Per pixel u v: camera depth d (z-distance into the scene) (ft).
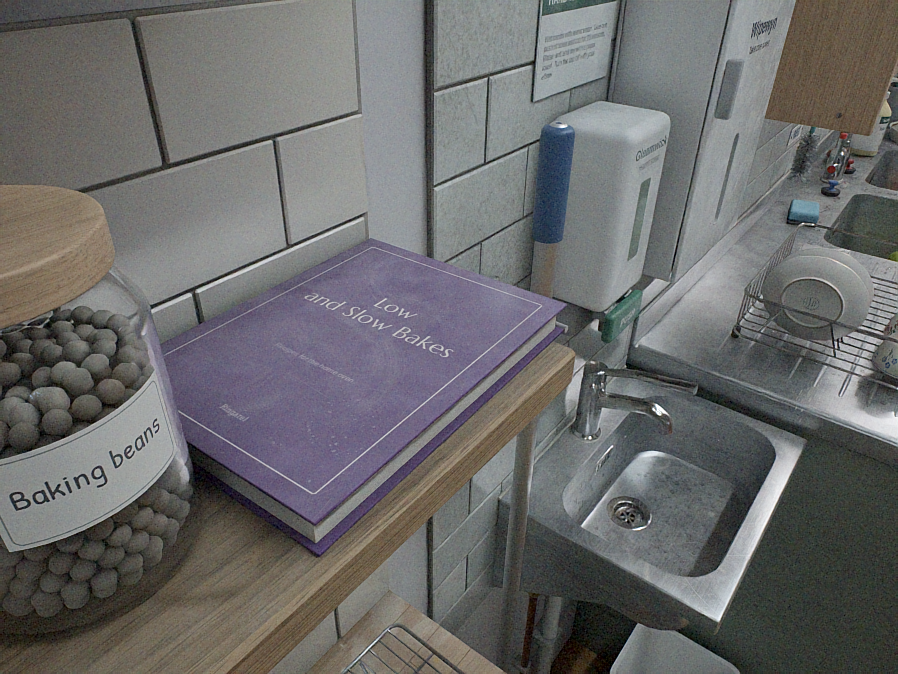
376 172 1.714
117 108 1.100
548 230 1.949
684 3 2.237
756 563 4.066
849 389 3.597
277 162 1.408
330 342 1.297
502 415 1.237
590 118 2.211
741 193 3.079
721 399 3.730
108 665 0.821
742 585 4.207
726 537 3.412
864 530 3.538
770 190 5.534
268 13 1.260
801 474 3.624
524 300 1.443
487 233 2.192
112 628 0.863
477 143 1.971
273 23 1.276
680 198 2.534
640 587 2.753
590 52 2.298
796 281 3.629
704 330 4.079
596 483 3.504
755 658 4.404
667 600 2.689
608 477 3.638
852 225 6.208
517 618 4.150
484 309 1.409
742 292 4.487
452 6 1.674
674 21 2.280
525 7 1.922
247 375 1.204
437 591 2.906
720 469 3.726
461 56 1.770
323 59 1.400
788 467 3.278
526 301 1.440
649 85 2.424
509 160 2.145
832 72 2.974
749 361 3.807
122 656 0.831
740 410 3.685
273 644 0.887
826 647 4.014
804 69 3.035
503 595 2.932
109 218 1.152
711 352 3.879
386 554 1.052
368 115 1.620
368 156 1.670
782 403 3.503
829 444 3.453
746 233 5.297
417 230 1.938
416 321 1.366
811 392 3.571
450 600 3.061
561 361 1.384
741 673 4.541
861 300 3.505
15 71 0.967
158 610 0.885
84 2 1.045
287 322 1.356
